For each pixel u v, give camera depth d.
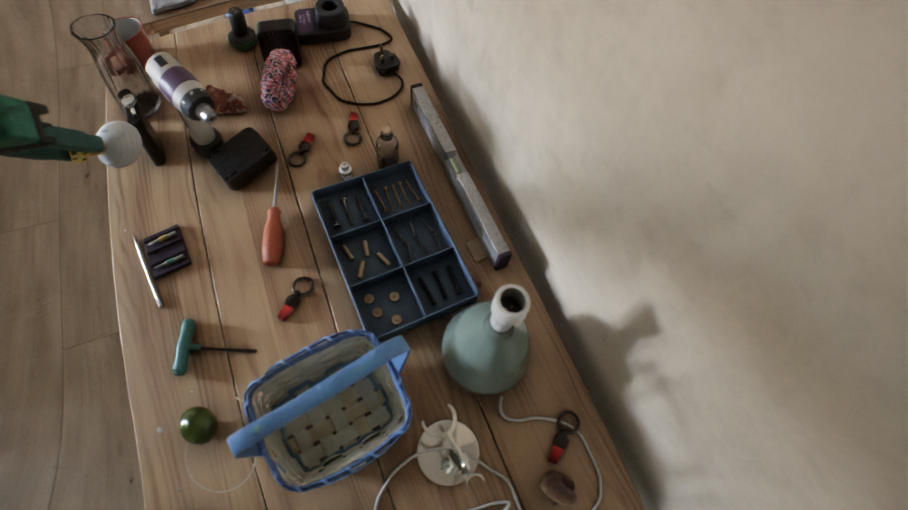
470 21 0.792
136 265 0.767
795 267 0.357
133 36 0.889
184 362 0.688
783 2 0.299
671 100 0.434
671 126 0.444
